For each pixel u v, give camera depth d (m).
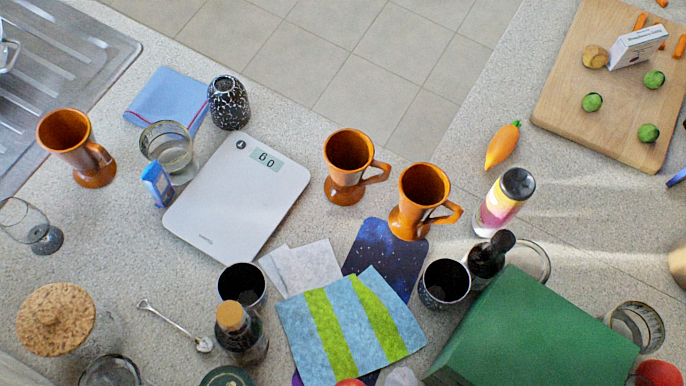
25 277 0.972
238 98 1.035
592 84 1.165
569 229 1.063
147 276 0.985
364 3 2.397
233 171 1.050
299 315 0.958
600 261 1.042
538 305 0.809
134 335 0.946
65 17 1.179
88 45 1.163
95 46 1.163
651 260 1.049
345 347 0.942
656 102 1.157
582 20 1.228
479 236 1.040
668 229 1.075
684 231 1.075
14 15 1.181
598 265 1.039
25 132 1.080
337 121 2.171
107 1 2.325
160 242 1.009
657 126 1.135
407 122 2.187
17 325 0.788
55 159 1.058
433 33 2.357
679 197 1.102
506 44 1.219
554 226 1.064
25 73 1.130
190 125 1.093
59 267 0.982
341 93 2.220
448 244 1.038
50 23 1.178
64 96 1.115
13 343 0.930
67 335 0.785
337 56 2.286
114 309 0.960
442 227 1.050
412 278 1.008
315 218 1.043
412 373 0.918
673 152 1.140
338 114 2.183
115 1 2.328
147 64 1.149
